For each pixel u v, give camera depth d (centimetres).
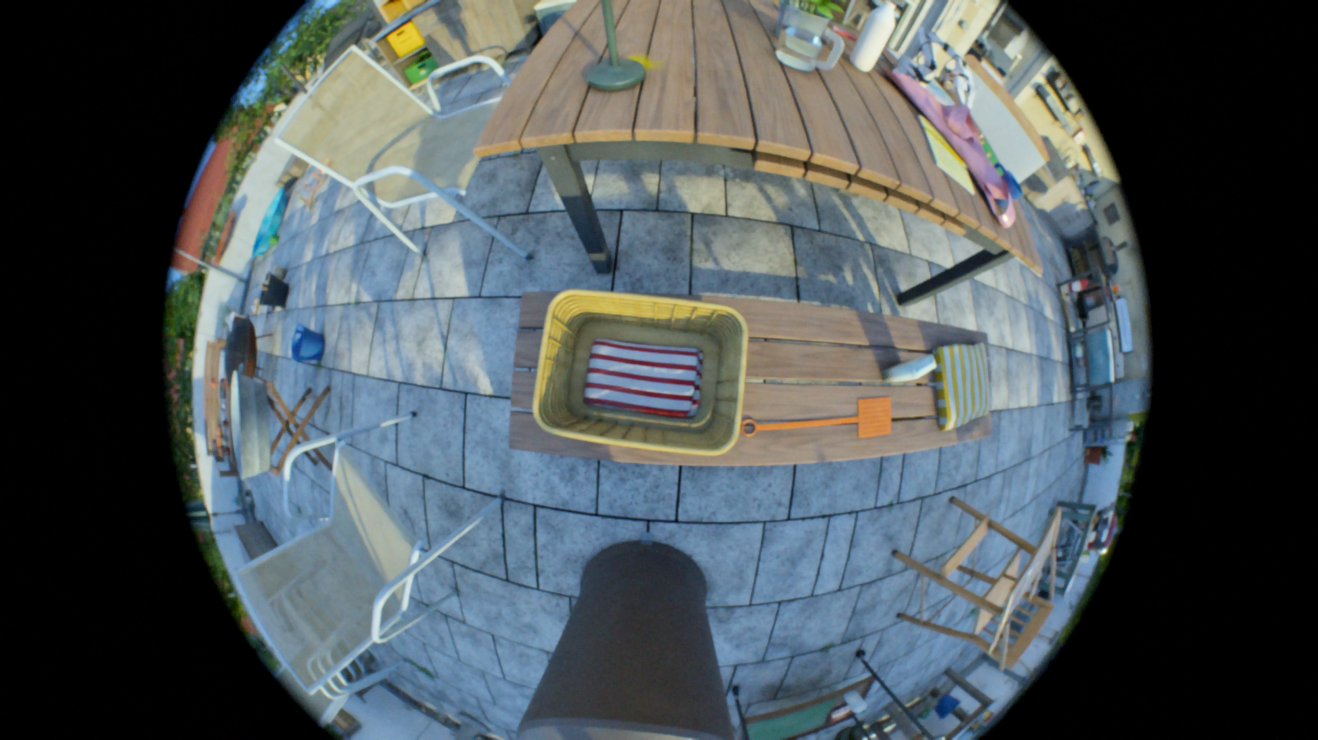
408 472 103.6
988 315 110.2
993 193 37.6
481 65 145.0
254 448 44.4
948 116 38.6
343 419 106.9
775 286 112.6
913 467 100.8
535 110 41.1
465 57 124.5
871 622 89.0
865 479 101.2
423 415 107.2
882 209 118.5
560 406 58.0
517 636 92.2
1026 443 96.9
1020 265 116.0
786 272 113.4
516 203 120.0
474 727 68.3
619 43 44.6
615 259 117.2
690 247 115.3
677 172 120.7
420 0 60.2
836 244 115.3
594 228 81.5
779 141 39.1
